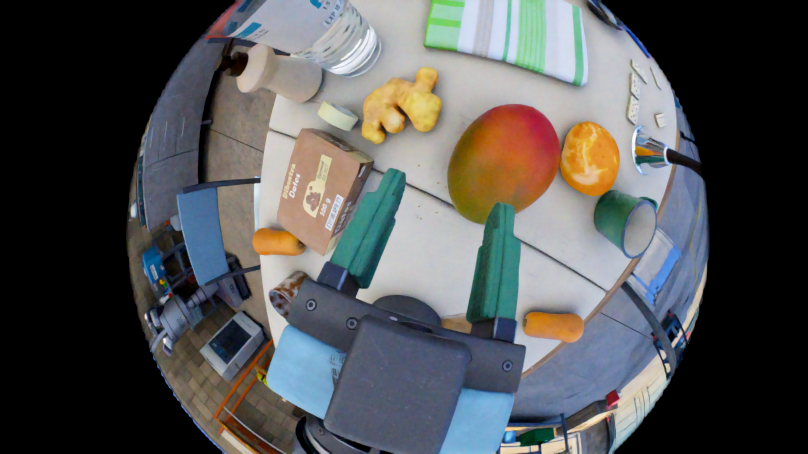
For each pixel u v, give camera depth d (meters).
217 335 1.515
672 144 0.137
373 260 0.111
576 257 0.274
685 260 0.708
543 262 0.289
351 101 0.248
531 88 0.200
